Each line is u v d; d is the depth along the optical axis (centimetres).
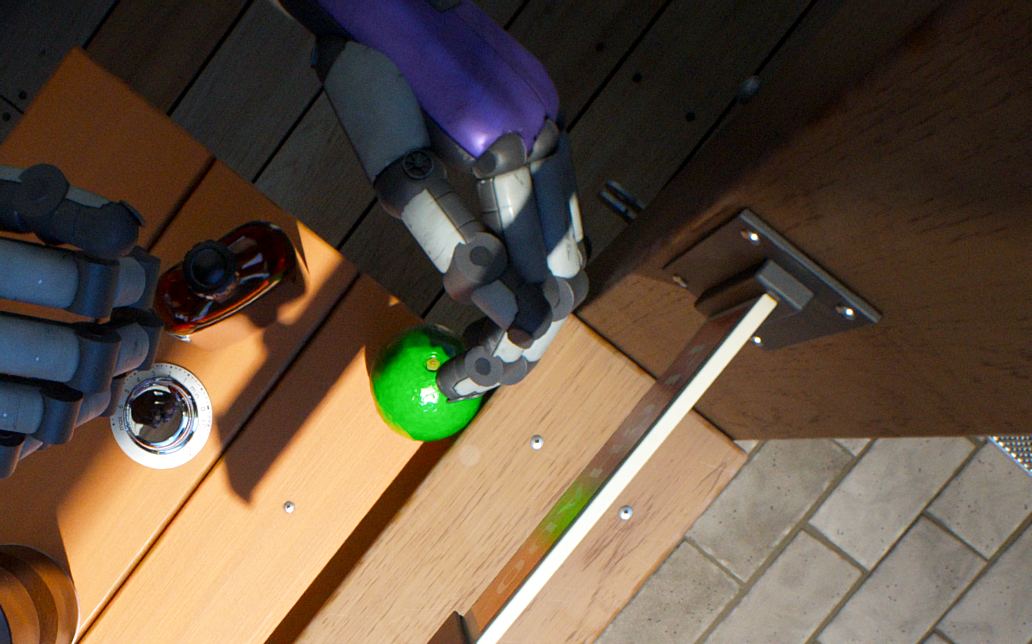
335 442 110.6
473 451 104.6
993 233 40.1
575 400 103.3
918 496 196.5
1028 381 48.7
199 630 113.5
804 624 200.2
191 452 111.7
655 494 103.4
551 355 103.2
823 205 47.6
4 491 114.1
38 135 110.6
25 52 203.5
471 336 97.3
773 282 55.7
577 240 91.9
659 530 103.7
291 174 201.2
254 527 112.1
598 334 103.1
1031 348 45.8
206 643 113.6
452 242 84.0
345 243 201.5
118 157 110.1
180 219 110.0
